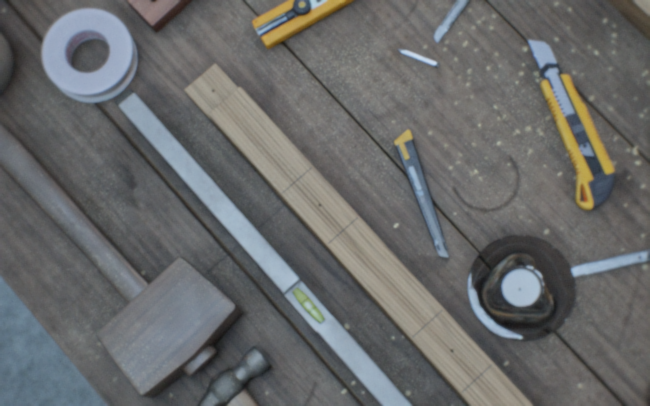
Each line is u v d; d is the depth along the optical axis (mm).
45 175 1127
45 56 1166
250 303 1128
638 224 1128
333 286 1128
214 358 1118
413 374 1105
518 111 1159
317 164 1157
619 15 1177
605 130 1151
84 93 1155
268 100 1174
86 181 1164
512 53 1173
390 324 1117
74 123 1178
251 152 1116
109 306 1134
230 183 1156
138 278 1100
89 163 1168
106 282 1140
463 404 1097
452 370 1060
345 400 1103
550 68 1157
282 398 1106
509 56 1173
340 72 1177
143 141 1171
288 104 1172
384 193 1147
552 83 1154
